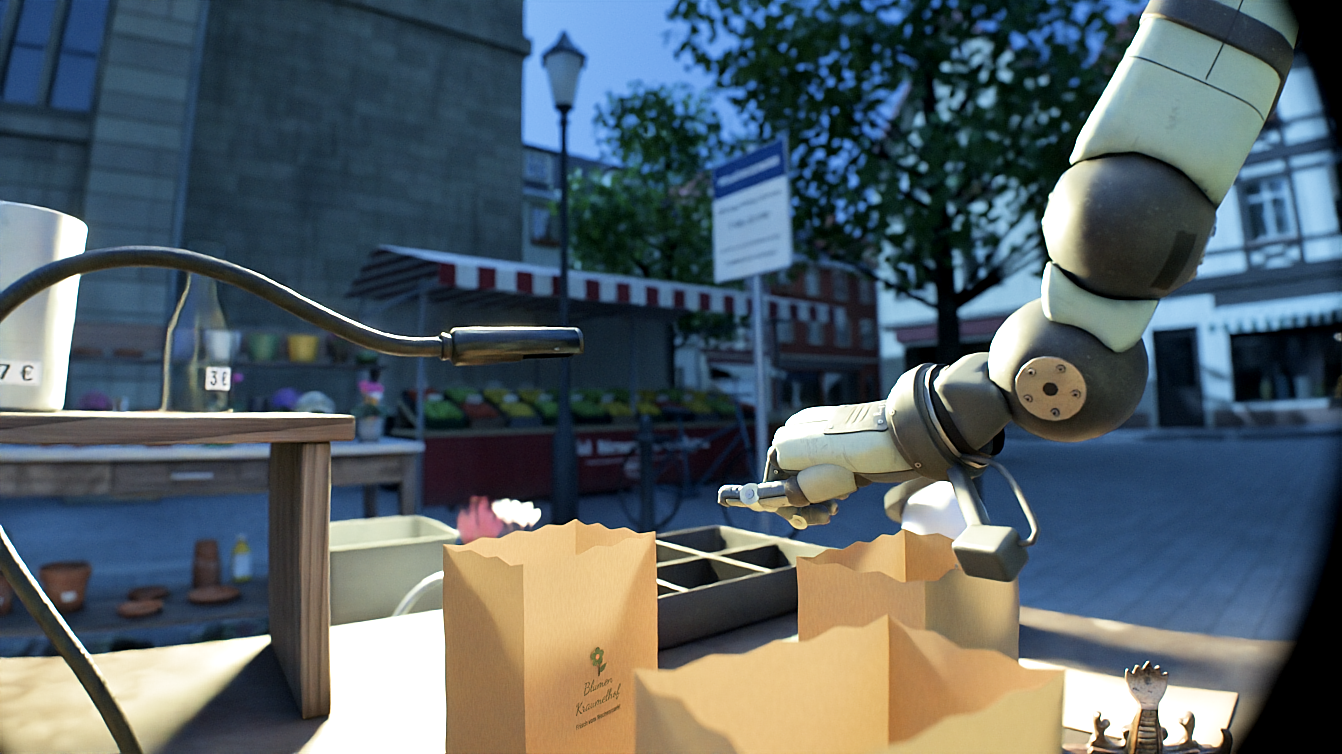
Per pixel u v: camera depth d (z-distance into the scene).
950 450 0.320
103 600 2.236
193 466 2.141
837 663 0.237
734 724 0.217
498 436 6.419
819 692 0.232
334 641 0.657
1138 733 0.318
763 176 3.742
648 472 4.526
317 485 0.504
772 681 0.225
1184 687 0.458
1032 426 0.288
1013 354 0.286
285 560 0.551
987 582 0.334
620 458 7.219
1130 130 0.239
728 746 0.159
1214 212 0.234
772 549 0.906
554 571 0.357
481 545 0.409
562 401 5.524
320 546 0.501
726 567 0.806
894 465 0.348
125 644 2.194
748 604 0.709
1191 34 0.224
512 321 9.419
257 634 2.398
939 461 0.322
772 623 0.715
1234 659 0.486
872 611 0.314
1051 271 0.274
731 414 8.288
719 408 8.323
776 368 8.970
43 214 0.463
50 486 1.887
